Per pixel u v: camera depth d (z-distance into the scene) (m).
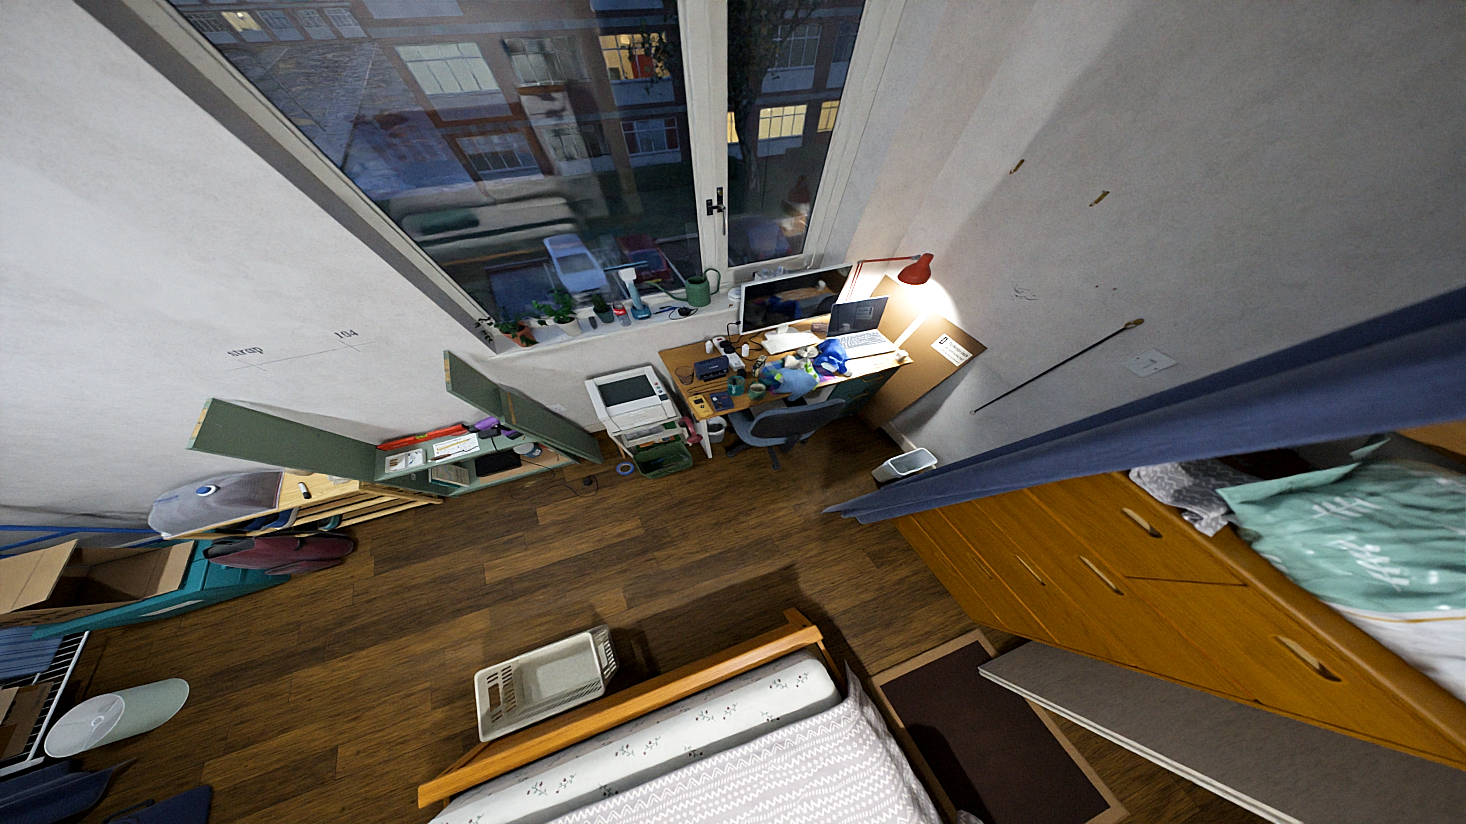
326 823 1.219
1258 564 0.624
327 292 0.904
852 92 0.980
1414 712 0.517
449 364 1.153
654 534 1.804
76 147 0.569
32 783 1.202
